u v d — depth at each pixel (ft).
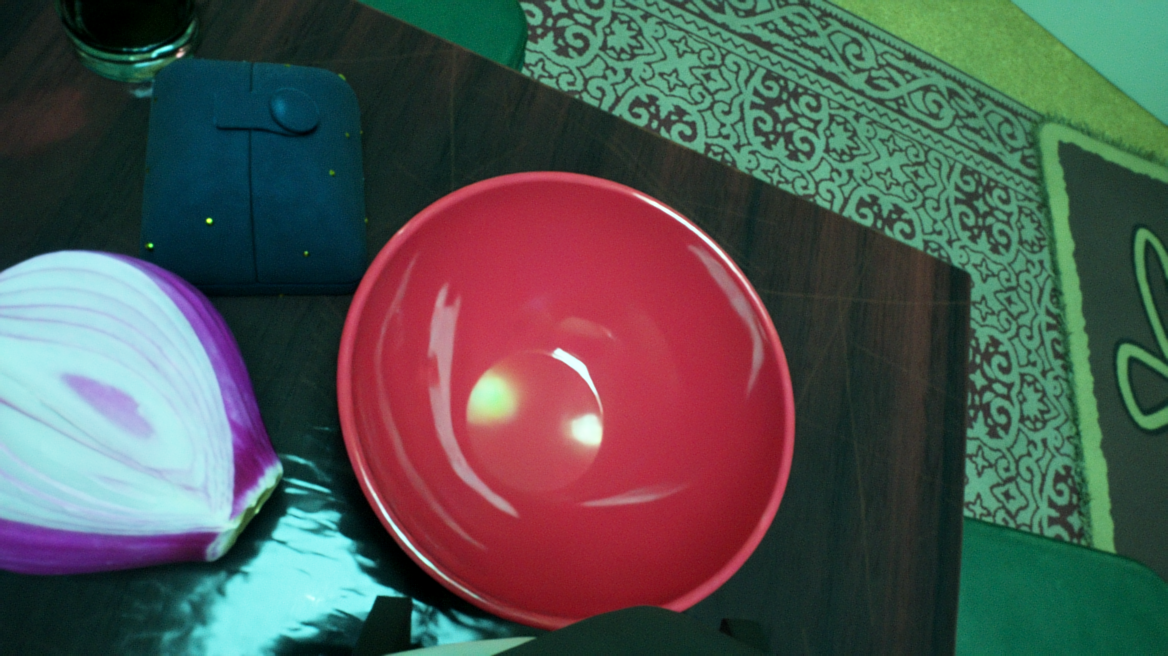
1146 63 4.770
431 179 0.822
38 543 0.445
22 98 0.713
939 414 0.927
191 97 0.620
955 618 0.831
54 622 0.575
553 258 0.721
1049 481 3.502
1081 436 3.606
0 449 0.463
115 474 0.497
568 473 0.718
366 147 0.811
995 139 4.291
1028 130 4.431
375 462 0.559
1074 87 4.807
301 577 0.644
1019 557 1.615
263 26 0.825
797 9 4.141
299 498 0.666
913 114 4.131
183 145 0.606
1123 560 1.722
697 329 0.719
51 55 0.737
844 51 4.138
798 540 0.805
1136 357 3.993
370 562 0.665
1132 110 4.937
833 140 3.856
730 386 0.697
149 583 0.605
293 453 0.678
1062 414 3.684
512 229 0.684
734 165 3.584
